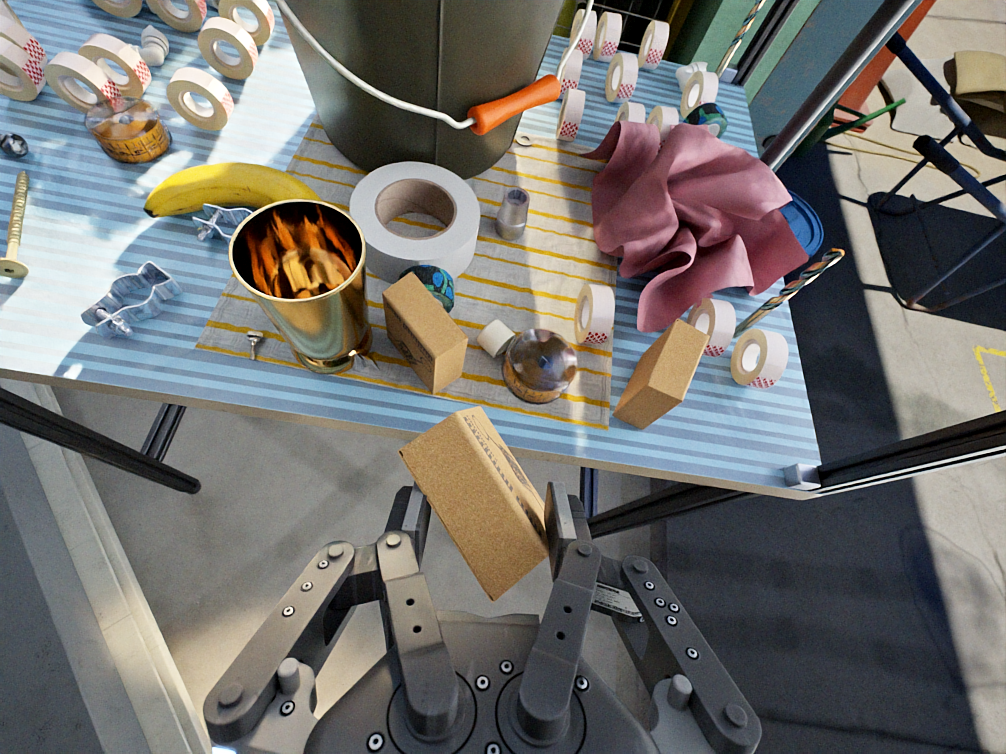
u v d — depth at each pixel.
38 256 0.390
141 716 0.745
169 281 0.378
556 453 0.385
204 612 0.939
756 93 0.911
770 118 0.949
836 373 1.444
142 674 0.767
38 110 0.457
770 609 1.107
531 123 0.558
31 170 0.426
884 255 1.716
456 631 0.131
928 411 1.433
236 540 1.003
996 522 1.300
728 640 1.063
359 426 0.378
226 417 1.112
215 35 0.475
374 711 0.110
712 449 0.406
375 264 0.414
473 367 0.405
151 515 1.000
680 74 0.624
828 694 1.045
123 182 0.435
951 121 2.082
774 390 0.443
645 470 0.399
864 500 1.269
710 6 0.833
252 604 0.957
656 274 0.484
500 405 0.393
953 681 1.098
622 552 1.113
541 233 0.484
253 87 0.515
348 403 0.375
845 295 1.597
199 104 0.492
